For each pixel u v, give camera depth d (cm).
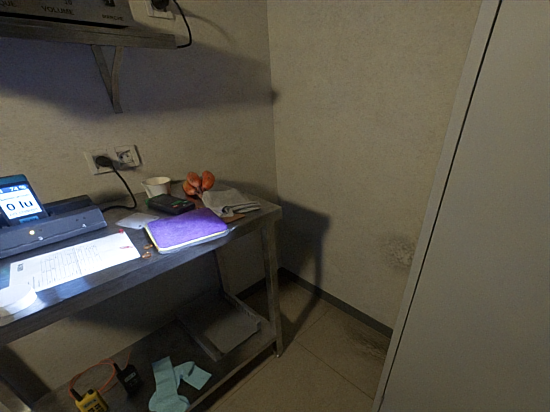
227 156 128.2
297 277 182.2
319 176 134.7
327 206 139.2
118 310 116.4
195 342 123.6
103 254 68.8
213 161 123.9
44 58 75.7
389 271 129.0
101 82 85.8
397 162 105.0
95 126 88.5
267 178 151.6
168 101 101.4
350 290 153.1
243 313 137.4
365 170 115.9
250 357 117.3
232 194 98.6
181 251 70.5
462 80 44.8
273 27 117.8
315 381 126.3
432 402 80.0
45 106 78.9
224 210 85.6
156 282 124.8
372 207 121.1
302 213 154.2
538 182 43.5
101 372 111.5
